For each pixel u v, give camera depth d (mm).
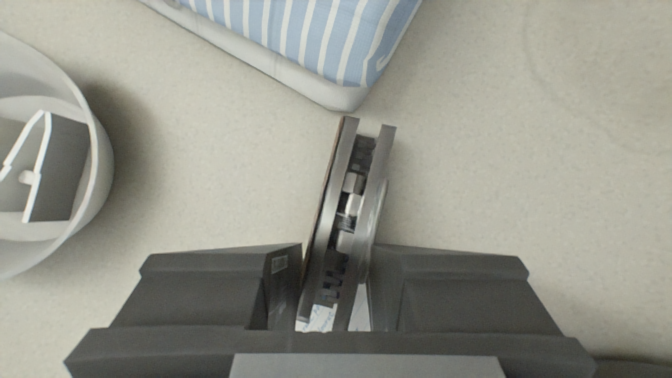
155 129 201
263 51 173
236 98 197
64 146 186
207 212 194
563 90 178
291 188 190
